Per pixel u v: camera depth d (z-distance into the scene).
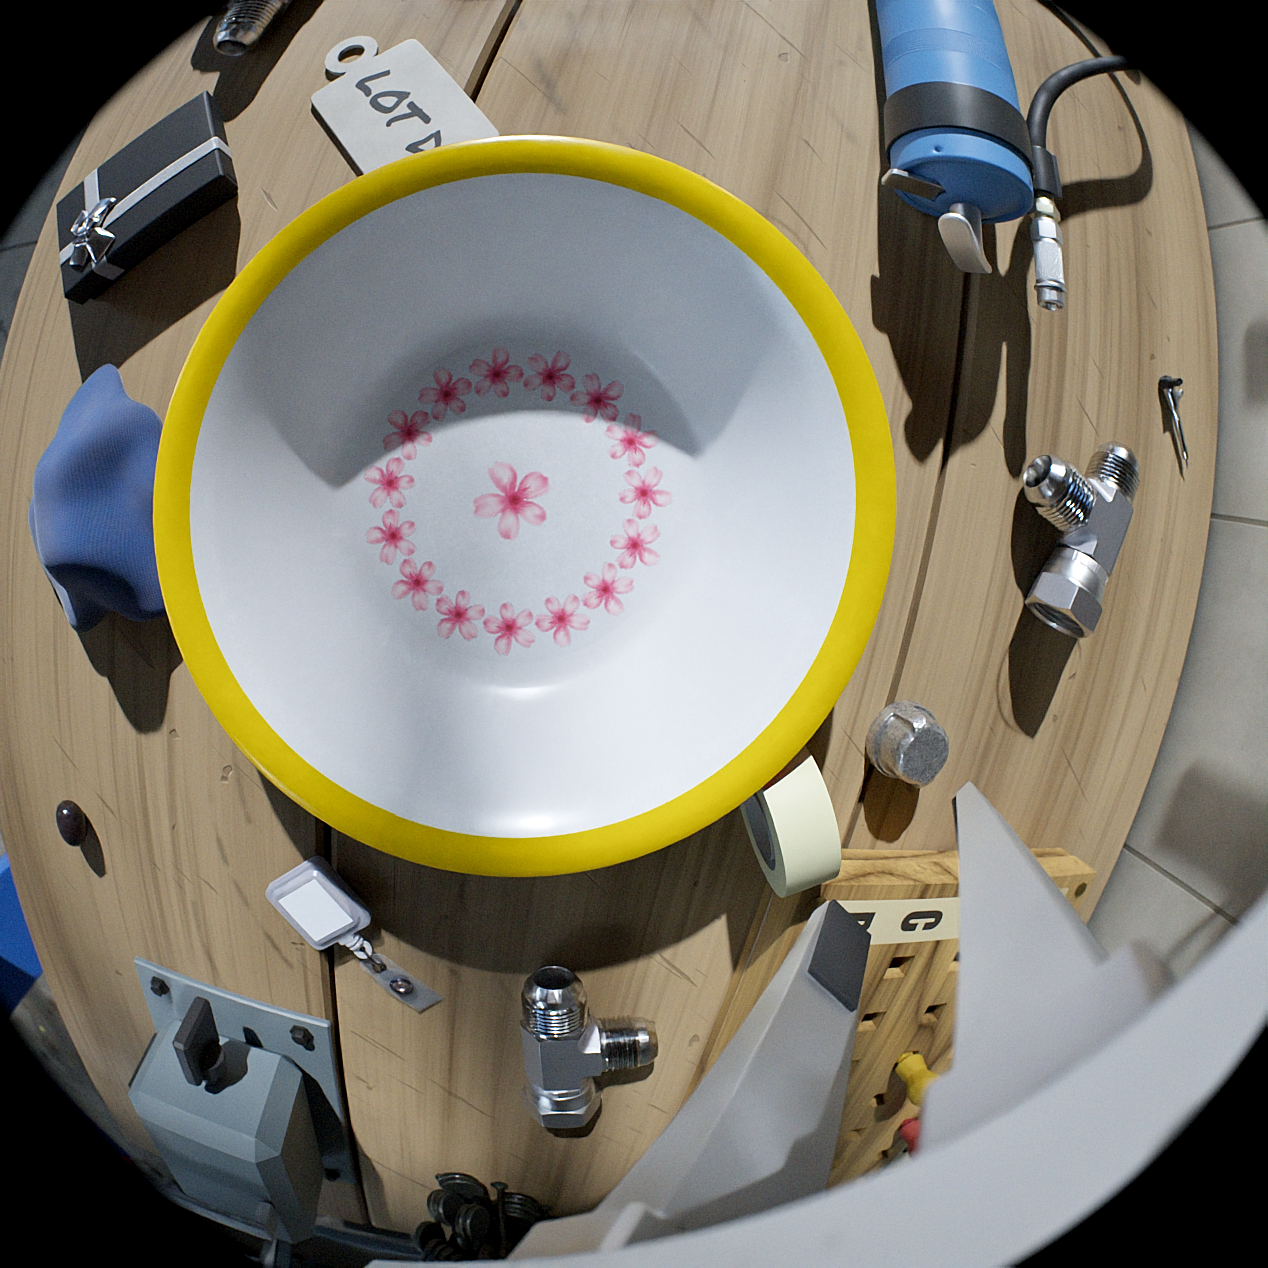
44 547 0.155
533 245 0.179
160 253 0.178
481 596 0.219
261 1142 0.178
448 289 0.187
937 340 0.230
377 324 0.184
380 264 0.168
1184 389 0.253
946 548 0.246
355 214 0.152
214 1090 0.193
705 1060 0.271
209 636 0.169
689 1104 0.090
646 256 0.181
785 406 0.194
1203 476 0.264
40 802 0.208
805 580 0.201
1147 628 0.273
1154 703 0.284
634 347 0.208
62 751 0.207
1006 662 0.260
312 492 0.197
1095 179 0.224
